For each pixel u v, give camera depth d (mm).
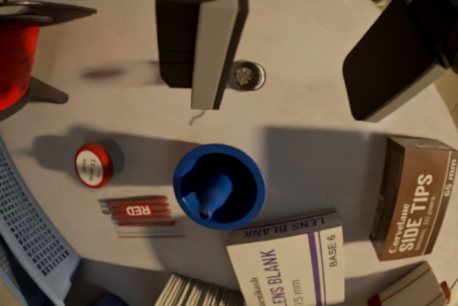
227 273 256
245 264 211
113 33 214
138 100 226
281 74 202
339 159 210
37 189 279
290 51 196
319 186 219
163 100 222
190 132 225
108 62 221
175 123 225
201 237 249
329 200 220
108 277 292
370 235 218
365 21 178
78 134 245
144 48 213
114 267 284
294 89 203
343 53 189
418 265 221
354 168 210
